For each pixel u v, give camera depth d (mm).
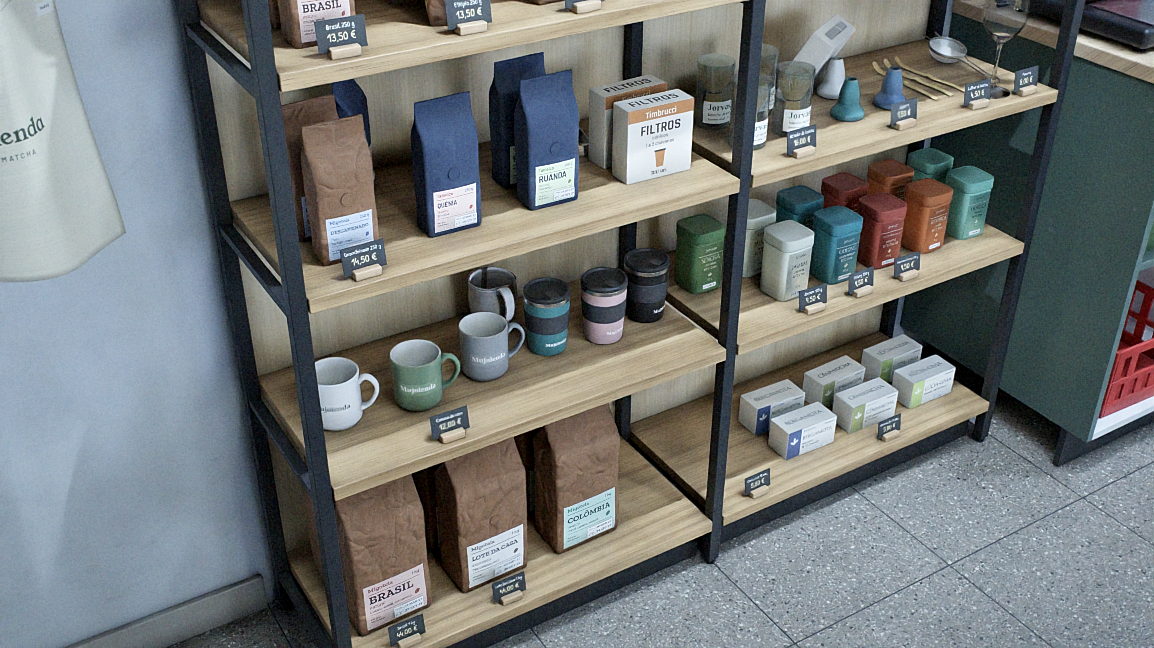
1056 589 2392
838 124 2190
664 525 2368
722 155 2073
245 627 2300
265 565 2310
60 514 2028
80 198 1743
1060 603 2360
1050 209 2538
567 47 2123
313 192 1686
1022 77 2302
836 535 2523
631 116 1913
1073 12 2263
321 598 2198
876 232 2370
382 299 2158
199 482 2146
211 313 2007
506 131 1905
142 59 1762
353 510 2010
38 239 1693
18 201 1654
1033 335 2672
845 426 2625
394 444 1930
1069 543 2505
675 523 2373
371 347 2168
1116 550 2487
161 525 2144
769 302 2305
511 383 2074
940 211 2431
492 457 2128
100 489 2047
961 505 2605
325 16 1565
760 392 2632
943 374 2705
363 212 1726
